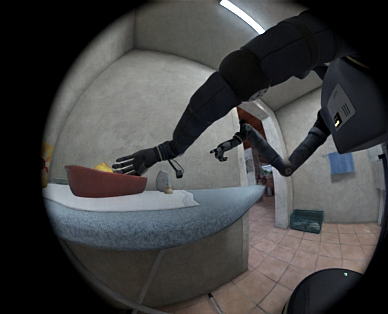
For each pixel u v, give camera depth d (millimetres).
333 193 680
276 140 1276
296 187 1243
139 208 72
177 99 459
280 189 1188
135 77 285
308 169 1079
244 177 637
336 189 647
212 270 351
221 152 457
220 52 555
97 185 62
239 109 1777
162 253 157
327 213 697
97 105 154
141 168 216
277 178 1251
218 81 96
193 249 345
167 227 54
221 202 128
